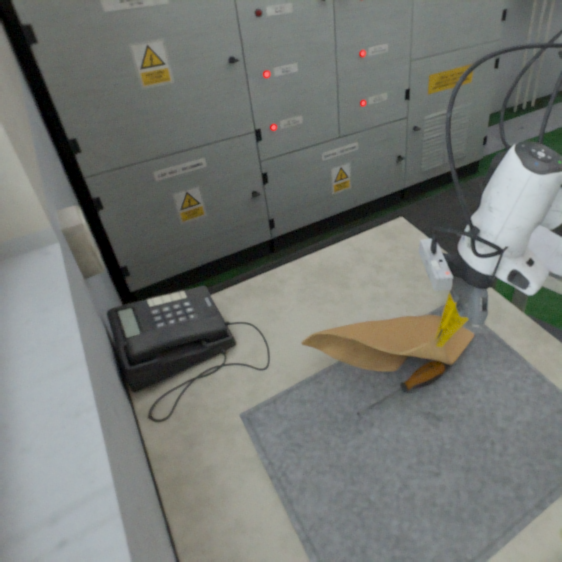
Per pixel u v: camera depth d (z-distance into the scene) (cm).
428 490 72.6
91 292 96.1
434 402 84.6
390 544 66.9
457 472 74.7
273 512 70.9
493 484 73.1
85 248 89.3
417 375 85.8
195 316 98.0
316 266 115.2
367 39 205.1
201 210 201.2
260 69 185.3
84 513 43.3
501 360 91.6
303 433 80.4
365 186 247.3
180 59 167.4
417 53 223.7
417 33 218.1
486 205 65.2
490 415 82.4
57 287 67.3
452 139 266.7
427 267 70.4
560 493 71.9
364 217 259.9
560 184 62.1
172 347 88.1
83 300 77.9
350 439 79.4
